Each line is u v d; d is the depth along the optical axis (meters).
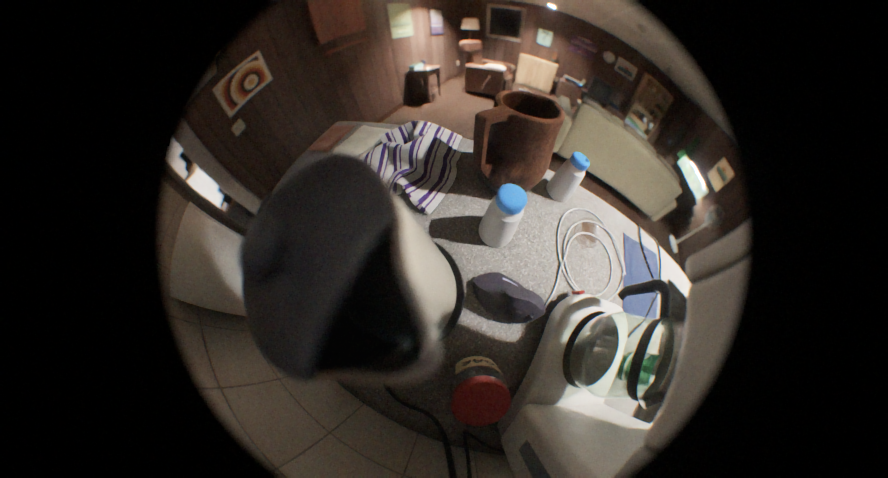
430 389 0.191
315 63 0.650
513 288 0.190
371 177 0.062
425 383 0.195
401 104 2.113
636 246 0.267
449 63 2.353
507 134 0.197
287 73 0.482
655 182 0.841
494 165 0.247
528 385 0.163
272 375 0.086
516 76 2.547
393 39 1.111
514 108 0.223
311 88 0.825
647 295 0.217
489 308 0.222
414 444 0.120
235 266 0.092
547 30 1.298
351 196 0.056
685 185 0.823
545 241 0.281
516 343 0.218
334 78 0.965
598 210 0.308
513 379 0.194
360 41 0.785
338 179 0.060
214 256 0.056
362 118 1.671
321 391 0.135
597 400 0.122
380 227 0.056
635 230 0.286
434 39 1.588
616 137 0.879
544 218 0.300
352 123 0.473
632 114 1.733
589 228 0.289
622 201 1.420
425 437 0.145
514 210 0.188
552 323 0.201
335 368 0.056
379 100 1.718
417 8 0.833
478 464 0.095
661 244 1.172
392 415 0.165
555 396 0.143
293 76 0.560
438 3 0.903
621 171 1.095
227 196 0.521
